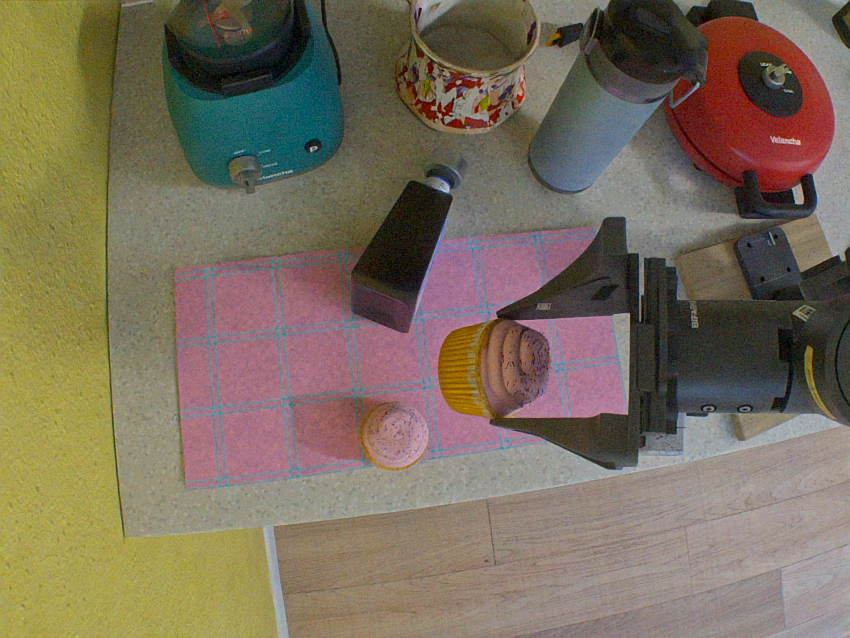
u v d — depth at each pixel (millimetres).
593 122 522
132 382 592
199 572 801
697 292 650
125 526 563
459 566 1453
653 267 288
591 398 628
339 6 698
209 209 634
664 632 1460
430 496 598
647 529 1511
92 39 588
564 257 656
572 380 630
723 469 1560
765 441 640
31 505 396
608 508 1513
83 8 557
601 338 642
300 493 587
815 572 1525
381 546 1447
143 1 676
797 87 635
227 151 555
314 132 575
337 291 626
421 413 609
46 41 473
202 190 637
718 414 641
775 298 638
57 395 469
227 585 941
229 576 966
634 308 330
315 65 529
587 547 1489
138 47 665
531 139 684
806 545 1538
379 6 703
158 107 652
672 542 1510
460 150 673
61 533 434
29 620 354
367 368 613
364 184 655
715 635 1468
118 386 589
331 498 589
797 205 631
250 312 614
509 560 1466
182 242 624
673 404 277
